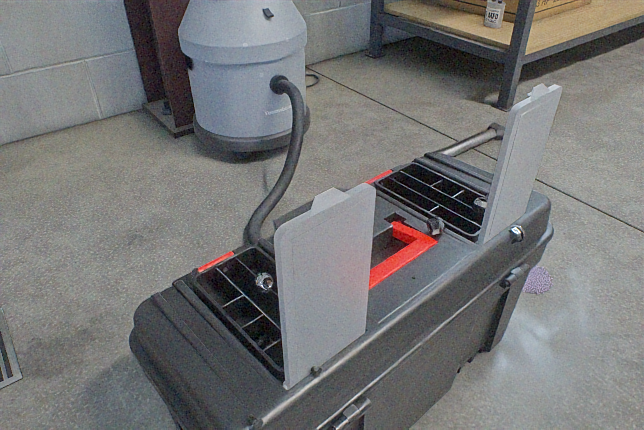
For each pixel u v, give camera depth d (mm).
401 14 1971
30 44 1430
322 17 1992
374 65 2056
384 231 669
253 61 1228
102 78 1594
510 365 859
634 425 768
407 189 761
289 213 701
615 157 1433
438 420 777
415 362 605
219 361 503
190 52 1257
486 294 669
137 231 1168
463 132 1565
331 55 2112
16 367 857
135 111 1708
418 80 1920
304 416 485
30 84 1479
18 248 1121
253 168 1396
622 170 1375
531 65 2044
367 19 2136
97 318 952
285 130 1389
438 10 1990
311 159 1435
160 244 1129
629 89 1835
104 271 1058
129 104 1688
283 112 1355
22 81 1462
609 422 773
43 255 1101
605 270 1050
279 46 1238
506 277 680
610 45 2244
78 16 1469
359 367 521
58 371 855
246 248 641
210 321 543
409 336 572
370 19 2066
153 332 539
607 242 1125
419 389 699
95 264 1076
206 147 1497
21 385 833
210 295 626
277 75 1277
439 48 2226
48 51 1466
